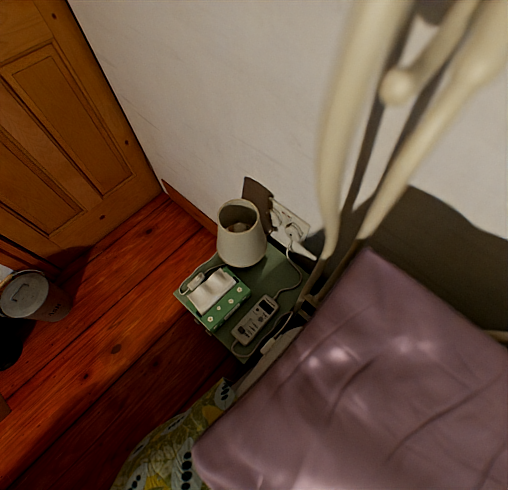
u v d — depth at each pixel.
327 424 0.302
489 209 0.371
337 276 0.575
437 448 0.272
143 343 1.233
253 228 0.664
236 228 0.720
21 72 0.816
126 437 1.082
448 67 0.297
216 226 1.314
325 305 0.359
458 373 0.287
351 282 0.344
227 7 0.437
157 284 1.352
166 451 0.503
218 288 0.794
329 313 0.346
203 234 1.470
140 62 0.749
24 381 1.172
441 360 0.293
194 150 0.903
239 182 0.837
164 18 0.558
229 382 0.701
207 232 1.475
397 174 0.200
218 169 0.876
